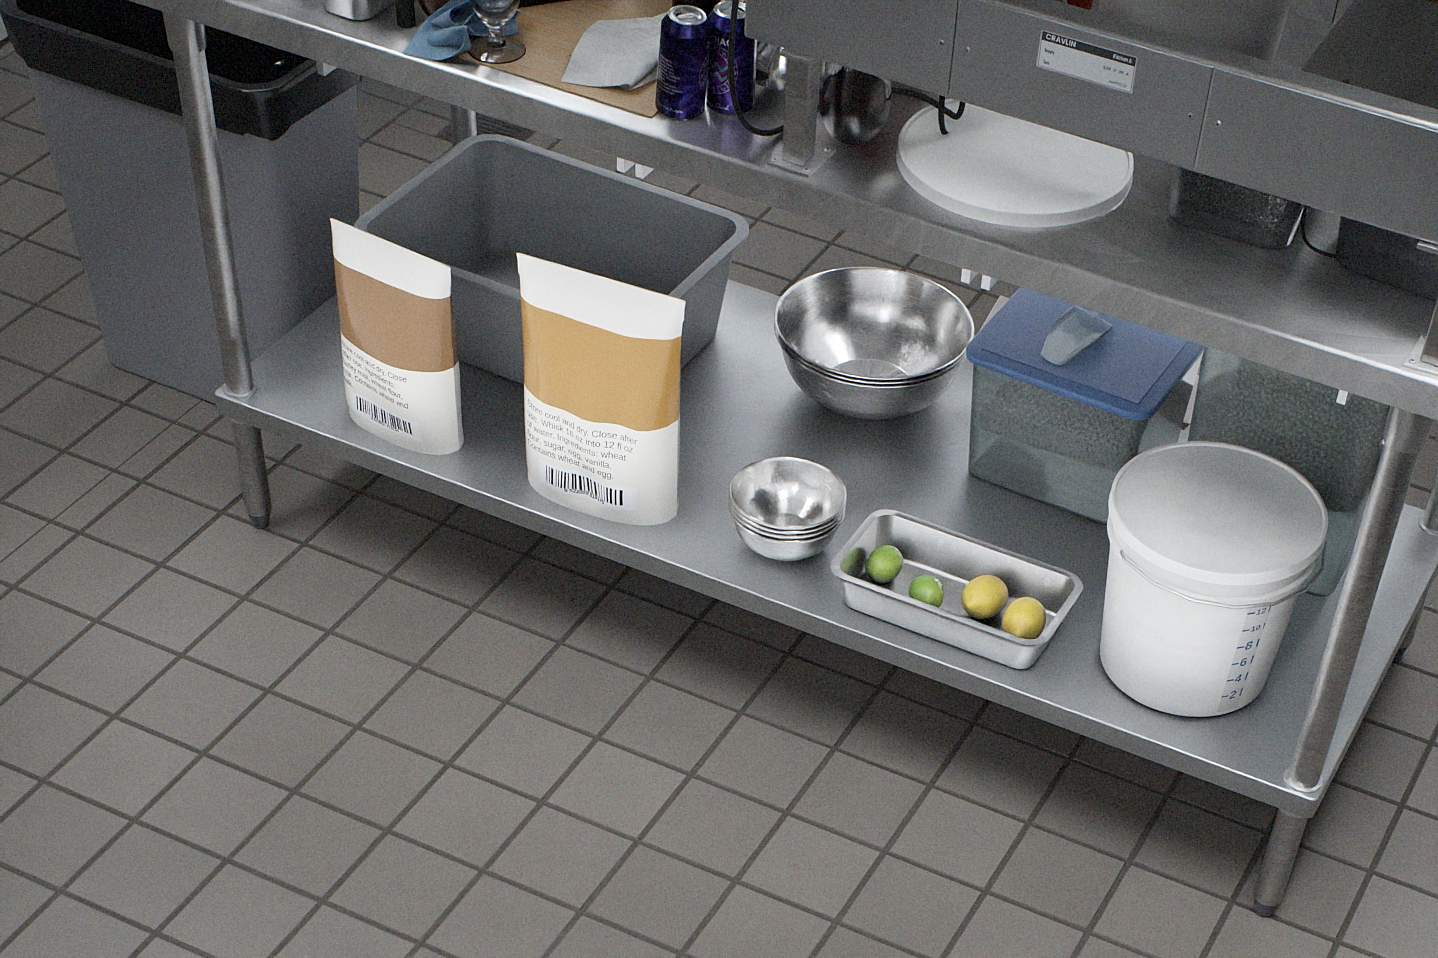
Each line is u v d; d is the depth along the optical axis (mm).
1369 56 2723
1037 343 3223
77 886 3033
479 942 3014
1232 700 3018
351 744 3251
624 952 3020
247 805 3156
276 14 2820
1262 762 2984
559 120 2730
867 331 3530
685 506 3268
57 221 4115
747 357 3531
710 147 2672
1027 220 2595
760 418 3425
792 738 3323
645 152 2705
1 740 3209
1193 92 2370
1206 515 2901
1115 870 3185
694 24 2620
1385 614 3210
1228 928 3124
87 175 3526
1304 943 3115
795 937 3059
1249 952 3097
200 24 2962
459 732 3283
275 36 2840
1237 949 3099
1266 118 2353
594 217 3570
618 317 3015
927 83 2501
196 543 3530
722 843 3168
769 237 4242
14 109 4369
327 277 3590
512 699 3339
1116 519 2886
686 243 3521
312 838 3122
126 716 3259
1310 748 2900
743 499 3202
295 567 3507
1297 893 3179
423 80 2782
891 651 3103
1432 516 3329
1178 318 2531
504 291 3285
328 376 3423
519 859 3122
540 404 3143
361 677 3348
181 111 3326
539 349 3082
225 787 3176
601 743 3288
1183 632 2914
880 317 3529
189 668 3336
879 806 3239
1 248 4044
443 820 3162
